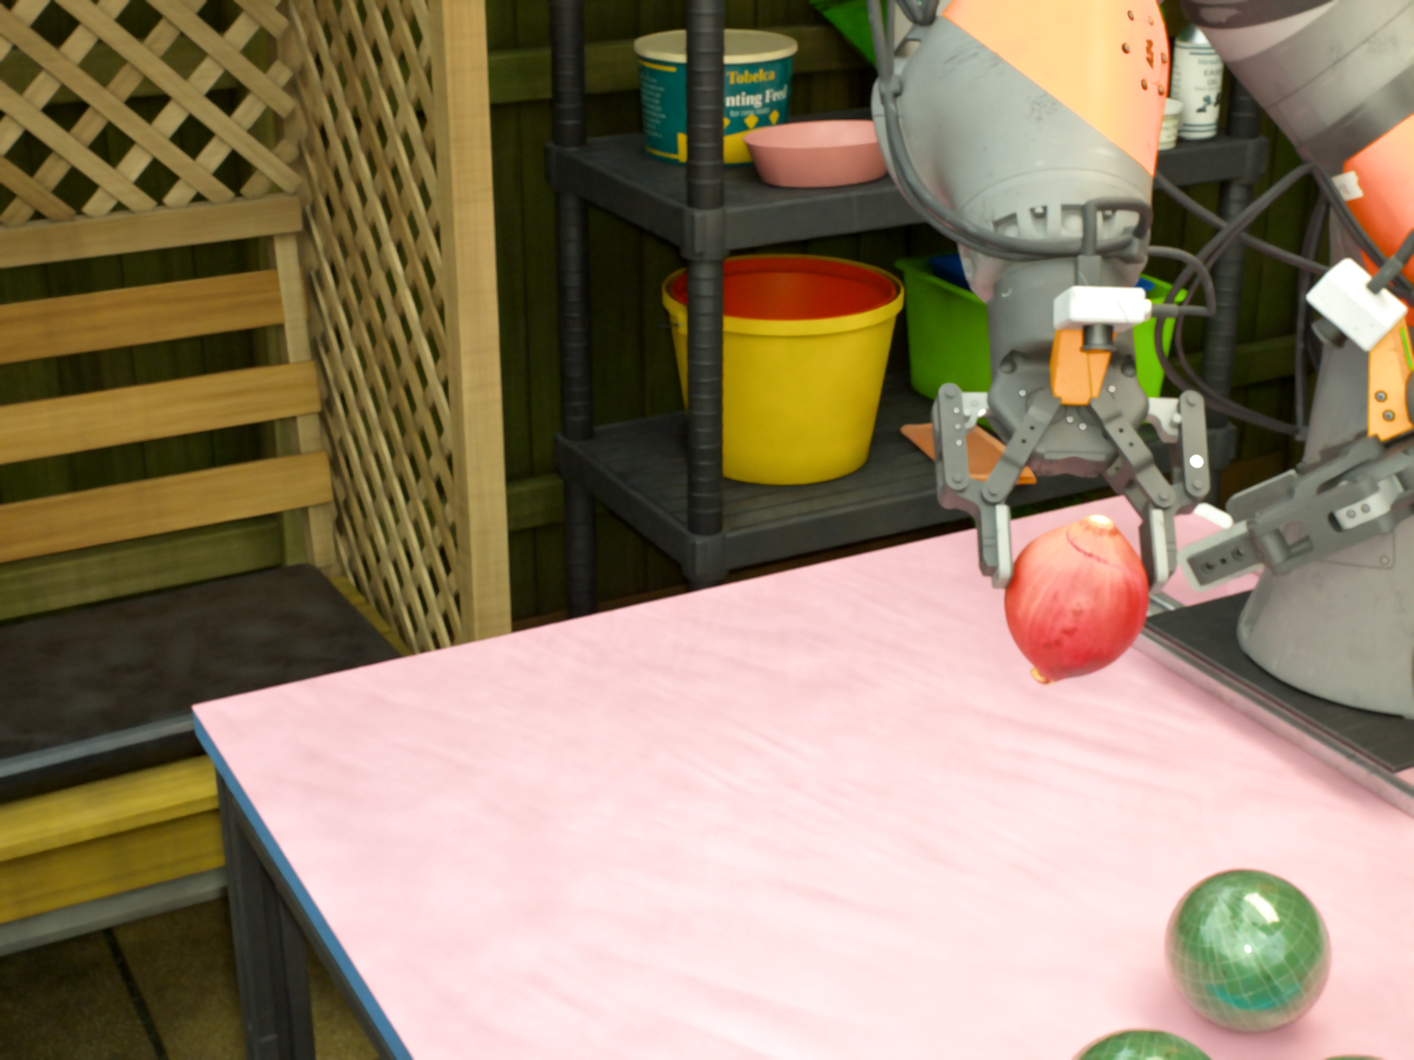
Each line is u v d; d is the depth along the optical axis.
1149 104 1.058
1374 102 1.358
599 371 3.150
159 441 2.849
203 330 2.530
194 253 2.776
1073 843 1.431
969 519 3.627
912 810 1.473
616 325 3.138
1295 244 3.774
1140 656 1.705
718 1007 1.254
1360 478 0.838
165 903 2.746
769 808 1.476
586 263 2.773
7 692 2.237
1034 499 2.777
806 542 2.614
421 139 2.149
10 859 2.068
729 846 1.427
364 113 2.294
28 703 2.213
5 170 2.359
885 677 1.670
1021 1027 1.235
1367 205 1.386
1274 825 1.453
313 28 2.406
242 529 2.910
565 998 1.263
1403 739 1.476
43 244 2.398
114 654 2.324
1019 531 1.956
